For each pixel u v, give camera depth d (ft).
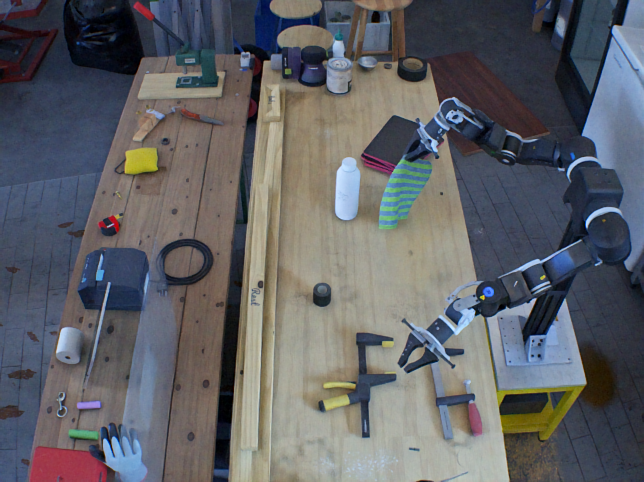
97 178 11.049
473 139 6.084
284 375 5.675
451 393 5.571
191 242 6.752
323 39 11.168
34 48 13.984
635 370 8.659
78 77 13.097
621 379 8.570
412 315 6.108
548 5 14.361
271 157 7.369
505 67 13.489
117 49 12.552
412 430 5.341
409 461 5.157
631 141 9.430
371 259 6.541
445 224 6.865
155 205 7.120
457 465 5.128
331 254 6.576
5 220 10.390
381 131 7.613
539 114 12.437
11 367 8.547
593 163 5.500
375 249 6.627
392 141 7.501
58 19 14.858
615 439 7.961
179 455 5.250
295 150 7.585
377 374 5.605
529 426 7.664
